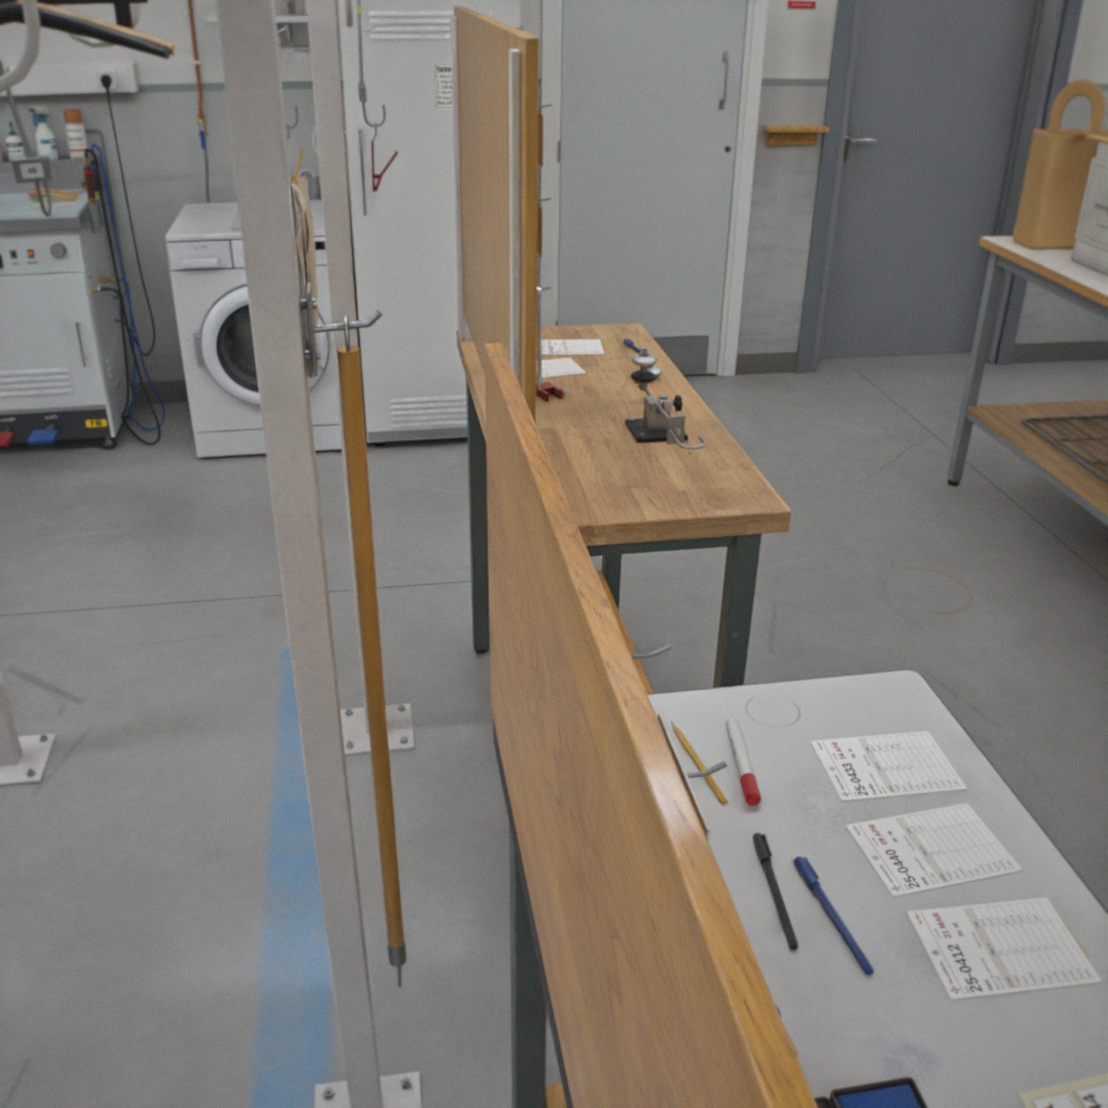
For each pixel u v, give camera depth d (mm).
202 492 3934
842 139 4638
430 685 2923
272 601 3286
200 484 3993
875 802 1205
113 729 2739
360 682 2931
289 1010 2016
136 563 3478
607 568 2989
